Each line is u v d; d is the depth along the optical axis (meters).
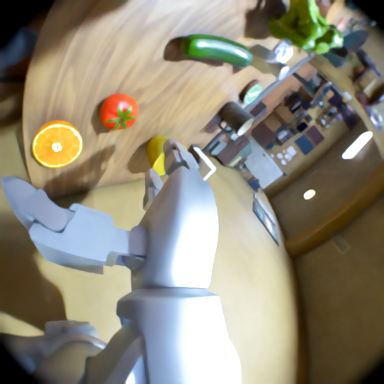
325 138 3.047
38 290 0.058
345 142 2.333
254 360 0.175
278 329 0.338
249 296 0.389
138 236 0.057
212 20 0.071
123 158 0.248
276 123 3.509
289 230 2.061
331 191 1.744
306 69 1.618
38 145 0.064
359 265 0.501
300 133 3.449
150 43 0.079
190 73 0.162
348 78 0.466
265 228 1.203
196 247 0.054
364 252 0.526
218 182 0.974
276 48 0.151
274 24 0.068
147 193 0.137
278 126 3.509
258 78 0.264
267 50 0.133
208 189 0.086
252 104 0.388
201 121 0.329
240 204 1.040
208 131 0.409
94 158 0.184
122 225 0.257
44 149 0.074
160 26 0.061
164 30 0.069
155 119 0.218
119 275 0.186
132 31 0.052
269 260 0.758
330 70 0.570
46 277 0.082
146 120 0.205
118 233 0.050
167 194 0.069
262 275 0.561
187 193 0.067
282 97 2.711
